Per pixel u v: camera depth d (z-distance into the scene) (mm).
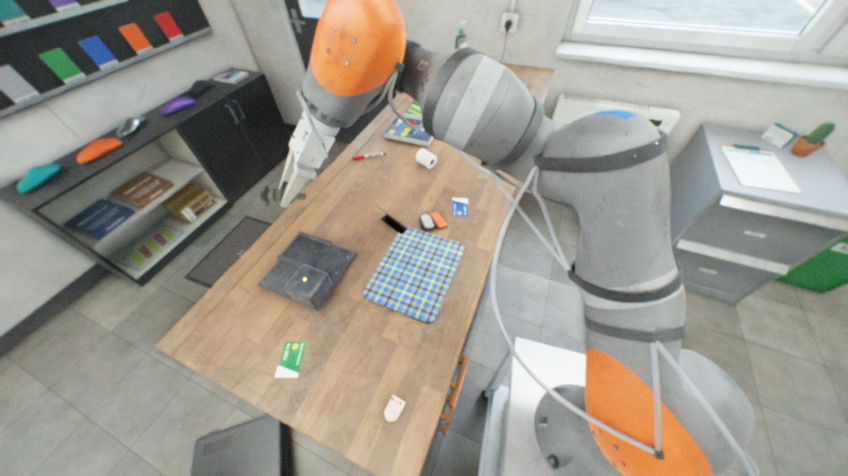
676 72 1557
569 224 2168
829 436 1327
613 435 442
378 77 456
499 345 1638
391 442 618
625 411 429
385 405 662
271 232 1003
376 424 640
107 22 1713
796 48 1428
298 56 2419
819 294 1751
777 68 1440
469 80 408
